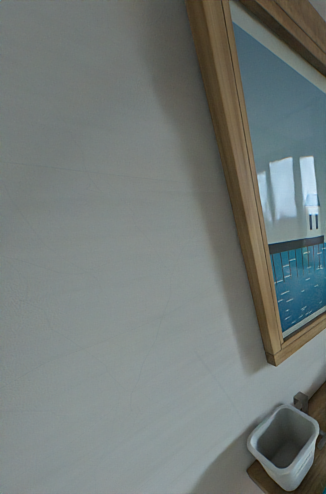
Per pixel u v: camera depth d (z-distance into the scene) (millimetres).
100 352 137
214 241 180
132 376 155
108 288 132
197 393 205
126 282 138
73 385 130
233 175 160
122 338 144
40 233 106
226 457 264
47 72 96
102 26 105
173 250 156
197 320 186
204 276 180
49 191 105
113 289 134
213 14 121
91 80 106
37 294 110
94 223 120
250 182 168
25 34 89
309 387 409
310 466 290
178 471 210
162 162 138
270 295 221
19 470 121
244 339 237
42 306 112
